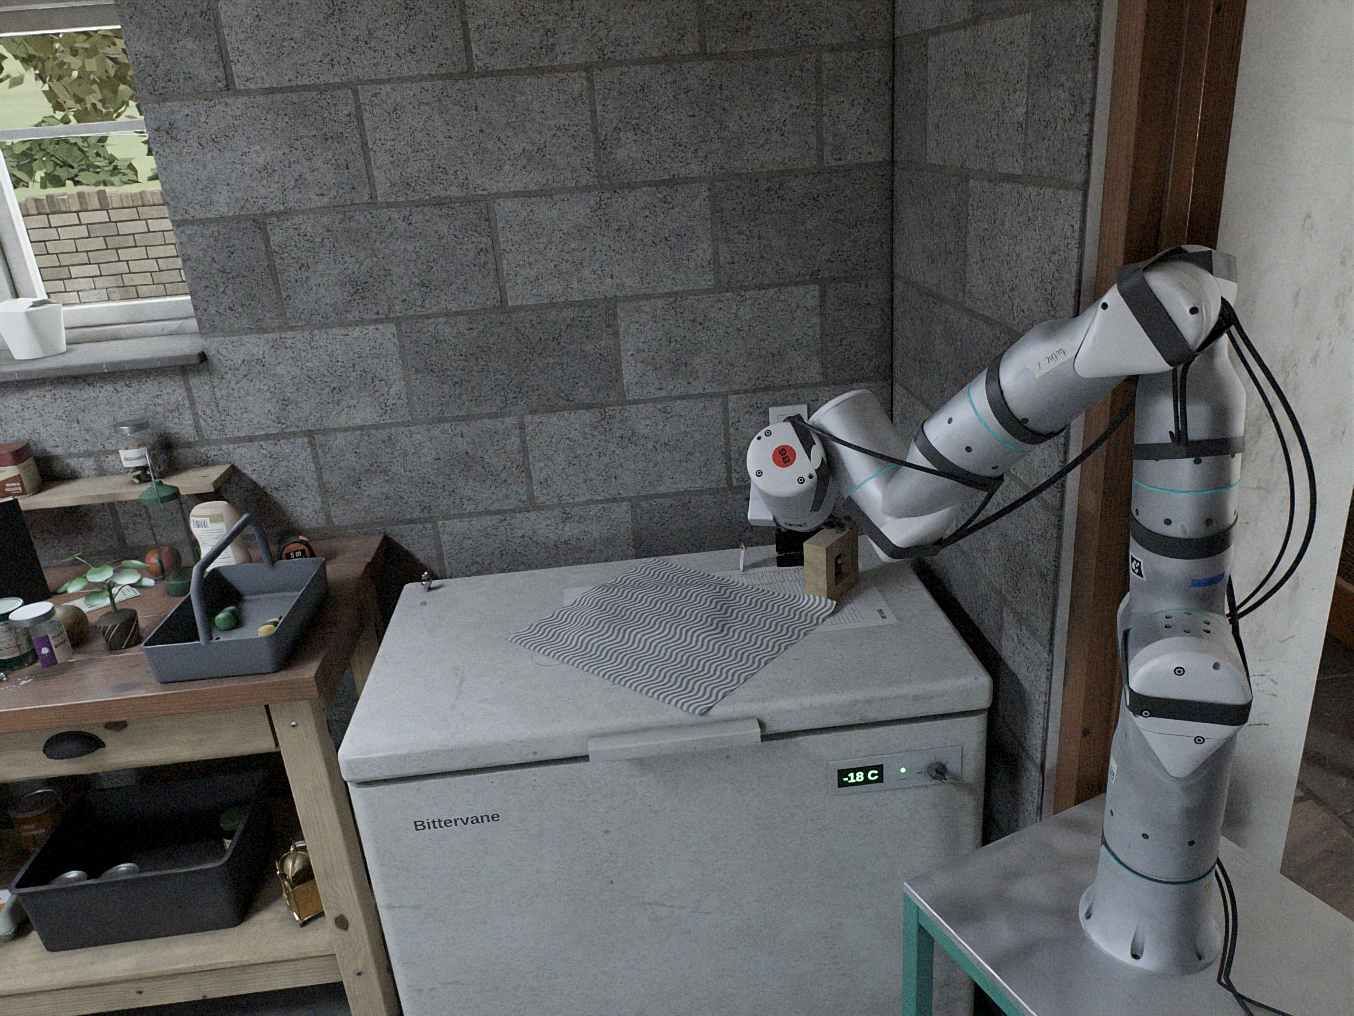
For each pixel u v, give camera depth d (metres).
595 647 1.712
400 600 1.953
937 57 1.714
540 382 2.123
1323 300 1.340
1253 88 1.229
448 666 1.692
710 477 2.238
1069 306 1.318
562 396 2.138
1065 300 1.328
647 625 1.750
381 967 1.963
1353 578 3.060
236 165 1.911
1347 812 2.413
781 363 2.156
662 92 1.935
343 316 2.033
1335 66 1.229
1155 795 1.092
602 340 2.102
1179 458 1.009
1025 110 1.394
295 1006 2.099
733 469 2.236
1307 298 1.337
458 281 2.029
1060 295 1.341
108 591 1.753
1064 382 1.010
